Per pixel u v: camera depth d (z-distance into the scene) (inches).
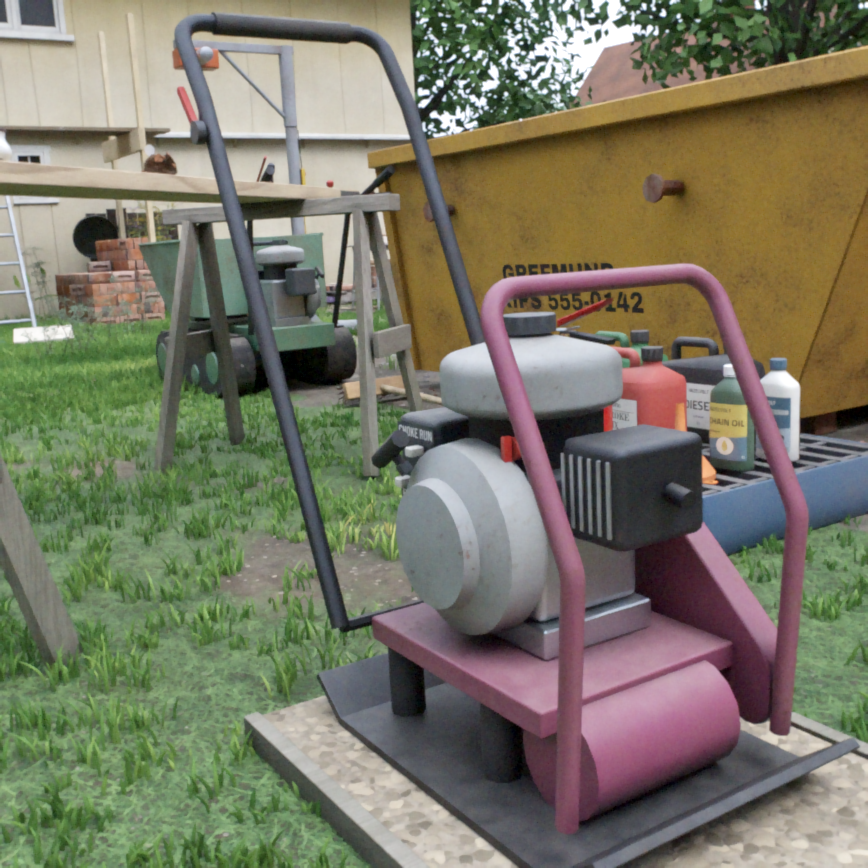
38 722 53.18
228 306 178.61
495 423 45.42
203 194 92.96
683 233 116.05
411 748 46.55
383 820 41.68
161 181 85.78
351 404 160.45
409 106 61.21
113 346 270.33
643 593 49.00
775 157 102.97
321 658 59.72
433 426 48.26
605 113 118.30
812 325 104.78
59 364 235.05
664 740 40.19
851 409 133.61
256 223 480.21
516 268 143.93
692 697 41.60
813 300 103.84
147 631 64.92
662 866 37.69
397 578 75.51
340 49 492.10
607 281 39.46
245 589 74.87
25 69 417.58
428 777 43.94
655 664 42.65
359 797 43.52
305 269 169.81
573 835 39.12
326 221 499.71
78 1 425.26
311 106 487.73
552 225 134.87
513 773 43.20
